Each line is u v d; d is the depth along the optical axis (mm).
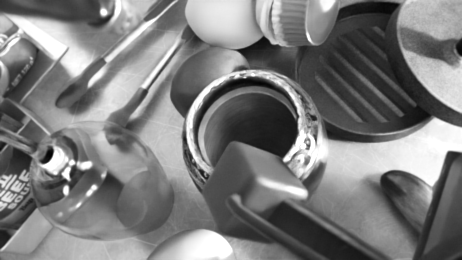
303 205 119
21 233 321
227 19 325
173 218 329
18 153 295
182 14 403
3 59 382
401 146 309
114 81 393
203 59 300
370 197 301
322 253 111
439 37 300
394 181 278
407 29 297
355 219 298
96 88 394
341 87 334
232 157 125
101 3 91
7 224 330
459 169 124
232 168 123
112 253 330
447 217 122
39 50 425
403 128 310
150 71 387
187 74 301
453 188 124
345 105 326
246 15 324
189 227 324
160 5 395
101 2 91
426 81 283
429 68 287
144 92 362
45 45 426
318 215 116
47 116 396
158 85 379
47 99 403
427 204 263
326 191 310
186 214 328
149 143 359
